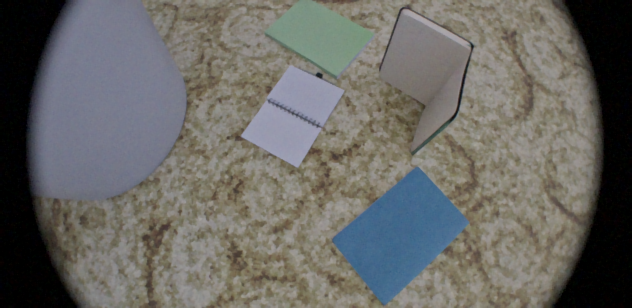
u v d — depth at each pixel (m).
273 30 0.572
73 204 0.451
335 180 0.461
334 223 0.436
